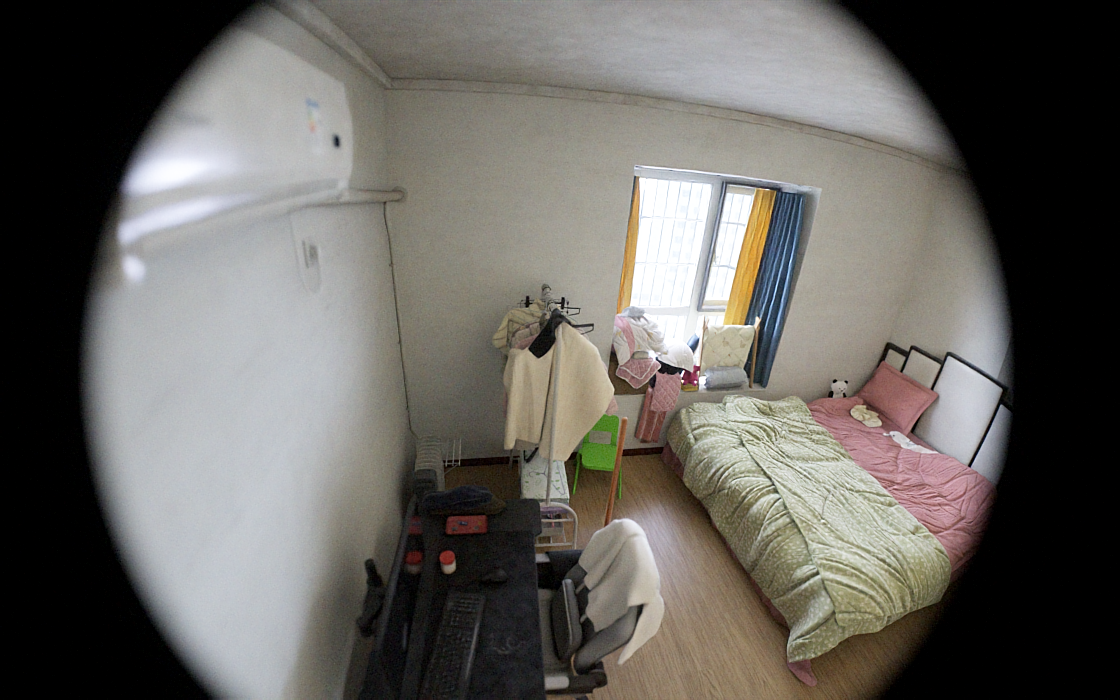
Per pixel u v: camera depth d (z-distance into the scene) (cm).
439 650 134.9
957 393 282.2
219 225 47.0
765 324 343.1
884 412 334.3
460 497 190.7
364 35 129.6
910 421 313.9
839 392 349.3
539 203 254.8
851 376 366.6
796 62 125.9
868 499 229.2
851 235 299.3
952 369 286.9
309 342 119.6
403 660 113.3
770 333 338.6
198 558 62.5
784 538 218.6
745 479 255.0
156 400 55.6
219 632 64.6
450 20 117.3
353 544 153.2
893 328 349.6
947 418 291.2
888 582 177.5
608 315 297.5
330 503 131.7
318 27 101.9
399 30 126.1
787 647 196.7
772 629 219.5
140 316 52.0
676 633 218.7
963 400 276.6
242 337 82.2
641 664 202.6
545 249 268.5
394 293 245.3
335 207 142.3
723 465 273.2
